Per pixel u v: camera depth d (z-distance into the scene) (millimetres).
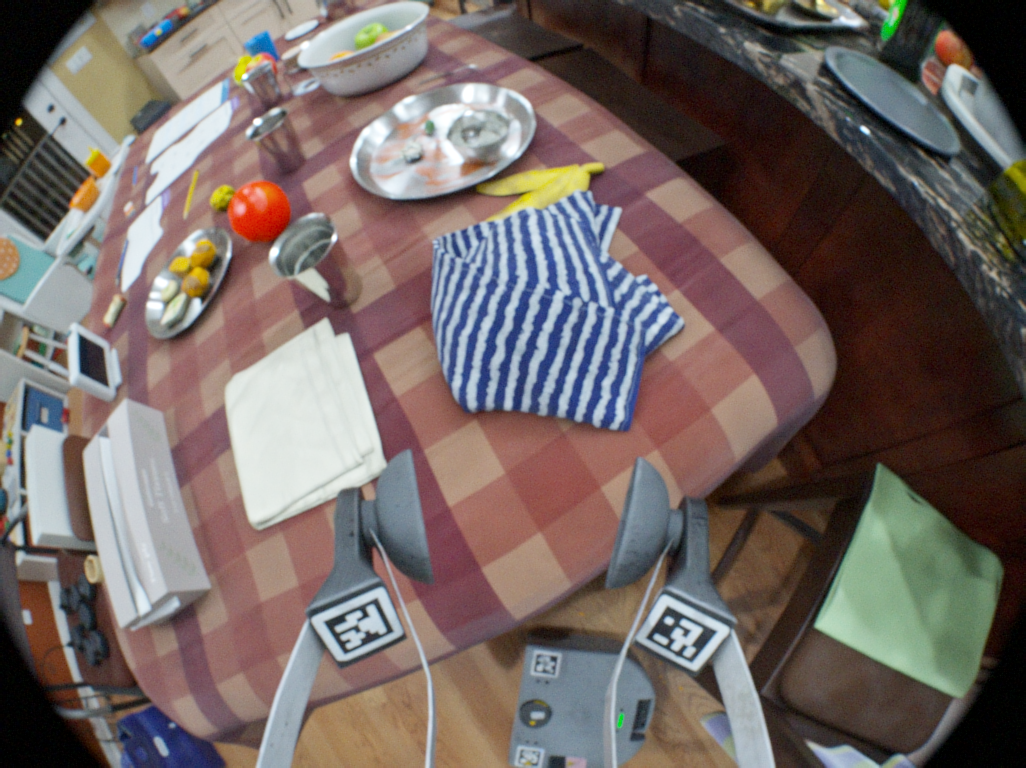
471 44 550
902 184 190
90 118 1247
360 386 351
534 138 439
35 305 699
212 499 337
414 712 853
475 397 309
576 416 299
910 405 473
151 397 395
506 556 278
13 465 941
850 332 563
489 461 316
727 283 331
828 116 220
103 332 456
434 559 285
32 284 718
